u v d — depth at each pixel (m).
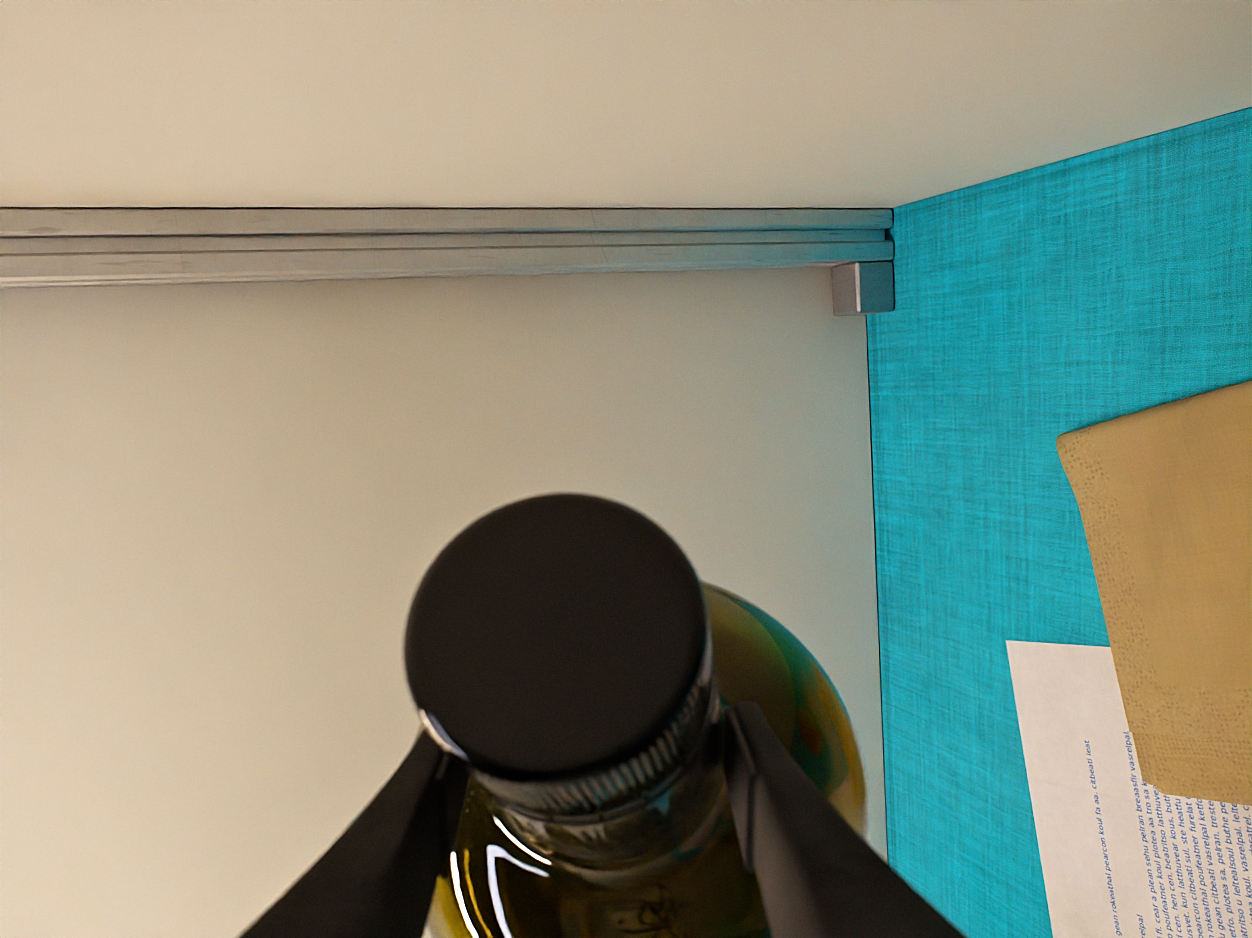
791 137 0.370
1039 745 0.509
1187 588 0.415
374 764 0.506
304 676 0.488
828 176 0.456
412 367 0.497
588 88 0.288
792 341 0.585
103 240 0.418
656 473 0.556
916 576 0.587
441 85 0.276
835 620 0.614
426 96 0.285
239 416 0.467
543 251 0.488
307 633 0.487
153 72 0.248
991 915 0.559
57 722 0.447
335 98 0.281
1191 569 0.413
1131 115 0.373
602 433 0.541
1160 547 0.425
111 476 0.447
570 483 0.536
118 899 0.463
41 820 0.448
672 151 0.380
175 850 0.471
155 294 0.448
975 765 0.557
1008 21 0.254
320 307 0.477
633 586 0.095
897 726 0.621
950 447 0.548
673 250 0.516
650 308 0.546
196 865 0.476
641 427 0.550
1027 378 0.490
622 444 0.546
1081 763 0.484
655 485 0.557
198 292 0.455
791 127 0.354
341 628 0.494
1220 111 0.377
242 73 0.254
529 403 0.523
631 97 0.301
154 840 0.467
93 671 0.451
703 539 0.572
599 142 0.357
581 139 0.351
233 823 0.481
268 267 0.439
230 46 0.233
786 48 0.264
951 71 0.297
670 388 0.555
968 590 0.547
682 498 0.564
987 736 0.545
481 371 0.511
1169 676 0.428
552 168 0.397
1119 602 0.448
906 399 0.578
